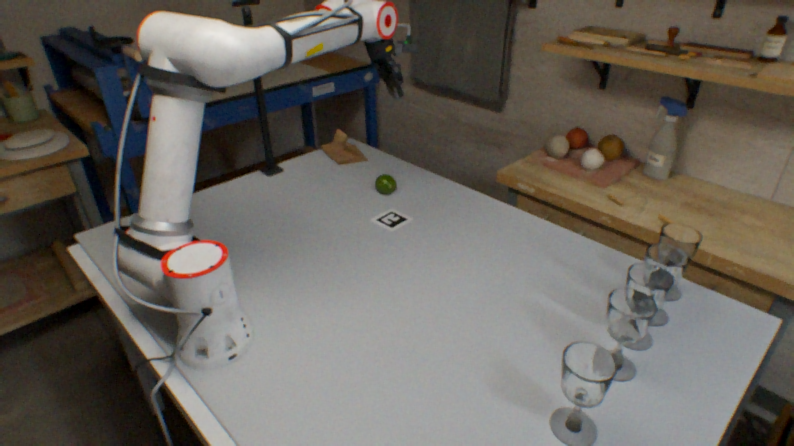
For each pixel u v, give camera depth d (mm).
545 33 1856
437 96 2362
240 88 2183
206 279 901
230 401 913
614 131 1799
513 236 1375
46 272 2161
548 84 1921
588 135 1877
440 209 1502
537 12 1850
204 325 944
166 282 914
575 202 1526
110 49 1776
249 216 1471
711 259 1295
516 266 1257
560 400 912
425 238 1367
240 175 2778
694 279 1377
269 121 2970
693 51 1472
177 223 990
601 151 1702
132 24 2295
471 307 1127
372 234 1385
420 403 907
